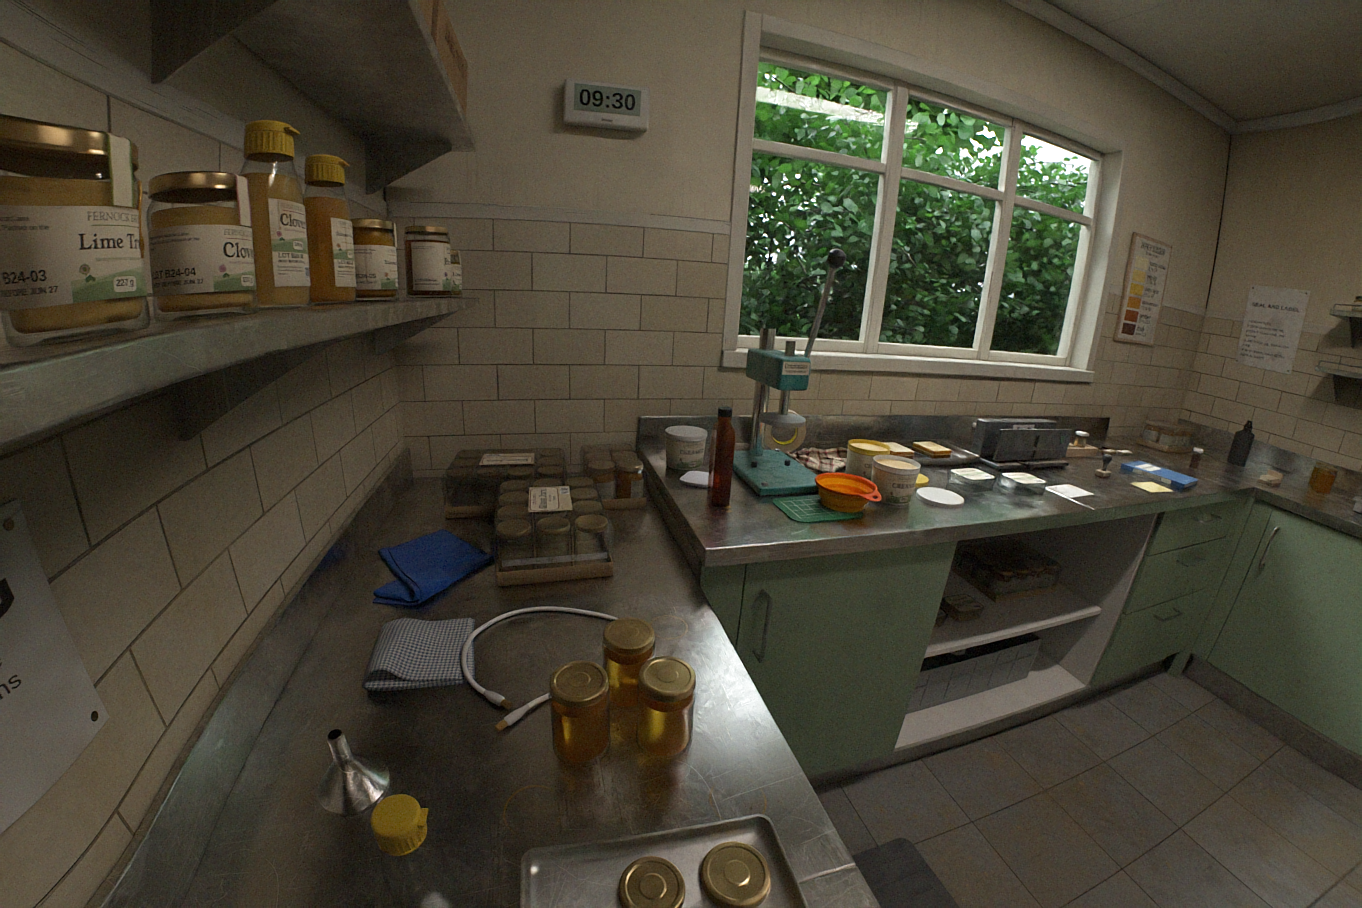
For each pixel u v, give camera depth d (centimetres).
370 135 90.3
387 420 119.5
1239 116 164.4
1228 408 196.3
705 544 92.0
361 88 66.7
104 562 32.5
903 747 133.9
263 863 37.4
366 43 52.6
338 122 82.0
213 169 46.3
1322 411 155.5
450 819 46.3
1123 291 182.7
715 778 53.9
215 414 44.2
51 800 23.2
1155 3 114.8
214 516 50.3
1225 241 188.7
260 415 61.3
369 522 99.8
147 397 39.1
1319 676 120.5
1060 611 149.2
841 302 304.9
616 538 109.5
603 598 87.3
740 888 40.8
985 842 115.0
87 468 31.0
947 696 148.6
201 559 47.2
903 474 111.5
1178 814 113.5
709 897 40.5
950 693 148.5
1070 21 136.0
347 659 66.9
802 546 95.7
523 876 39.9
